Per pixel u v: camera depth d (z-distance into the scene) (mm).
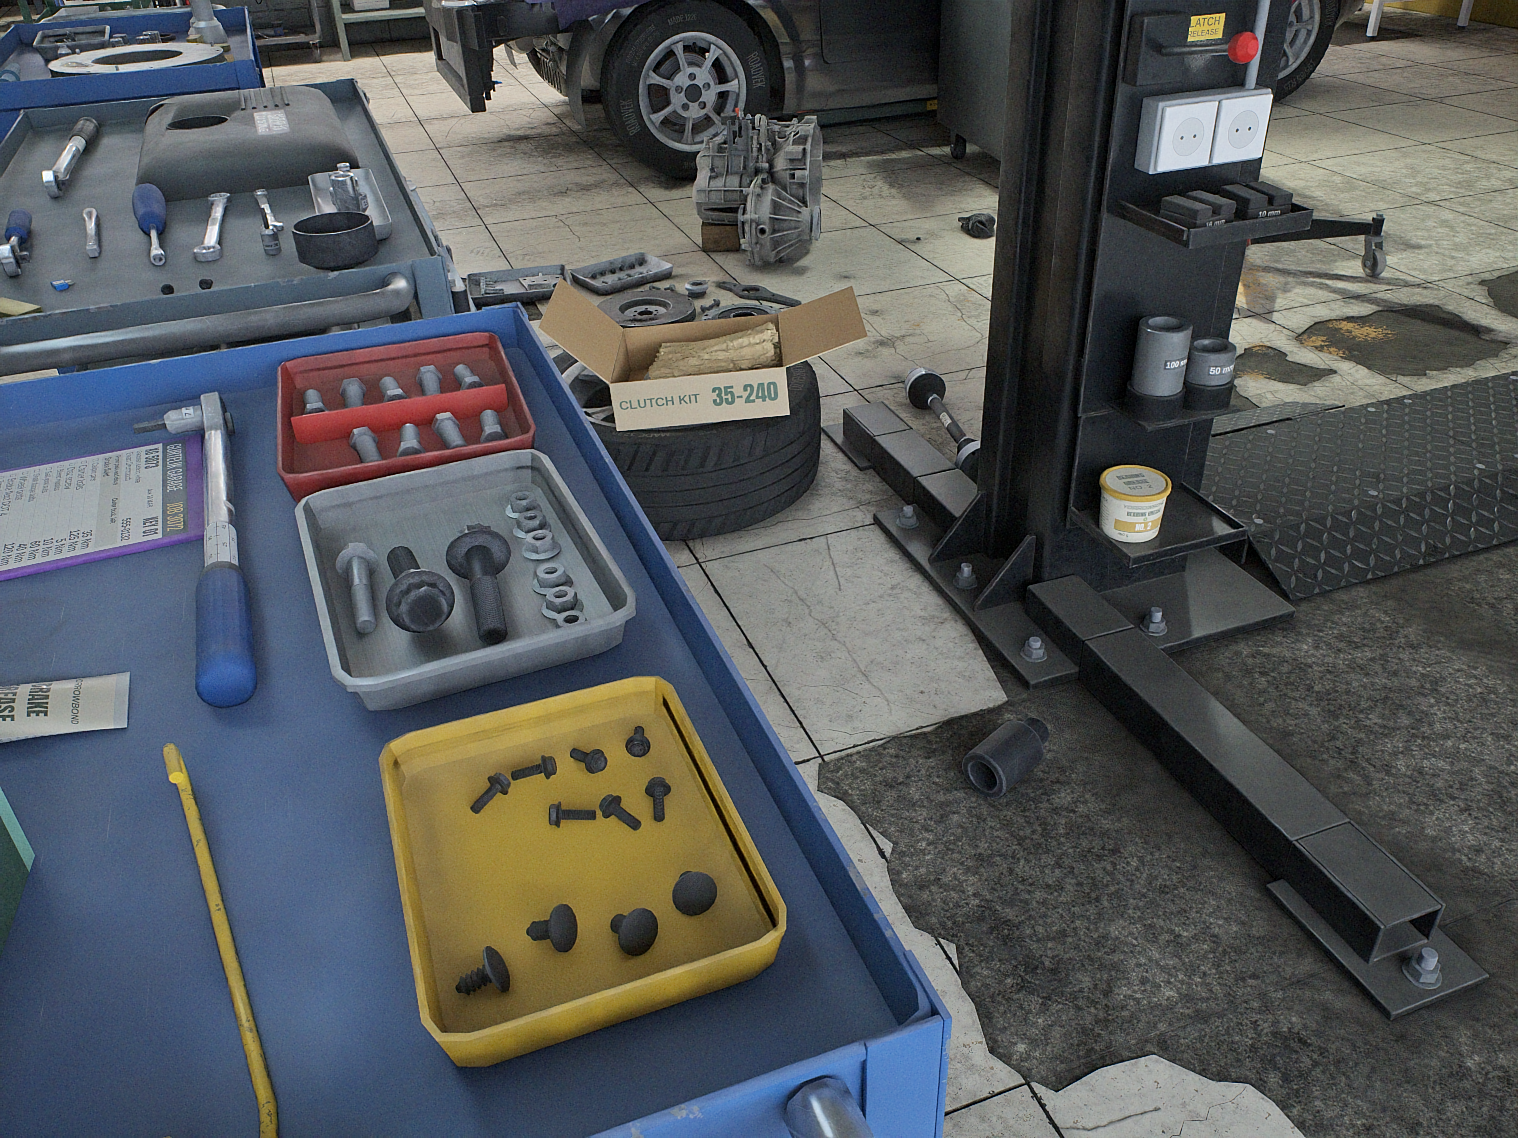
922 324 3311
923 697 1954
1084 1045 1412
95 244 1312
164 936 503
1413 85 5651
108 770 591
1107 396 1891
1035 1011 1453
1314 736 1854
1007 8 3947
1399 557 2236
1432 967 1443
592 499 806
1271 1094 1353
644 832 540
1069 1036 1423
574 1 4164
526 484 808
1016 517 2179
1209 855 1656
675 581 649
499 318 1004
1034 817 1726
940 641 2081
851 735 1881
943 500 2330
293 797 571
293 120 1647
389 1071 446
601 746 590
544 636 624
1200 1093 1352
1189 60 1644
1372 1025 1424
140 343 1035
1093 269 1797
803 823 514
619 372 2398
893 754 1847
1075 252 1785
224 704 626
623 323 3293
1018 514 2170
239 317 1058
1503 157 4563
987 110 4225
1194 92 1660
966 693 1960
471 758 579
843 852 478
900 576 2256
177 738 610
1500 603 2135
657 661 653
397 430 894
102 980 485
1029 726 1794
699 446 2265
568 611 684
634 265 3756
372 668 648
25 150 1740
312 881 526
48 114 1838
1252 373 2987
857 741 1868
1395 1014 1420
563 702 586
